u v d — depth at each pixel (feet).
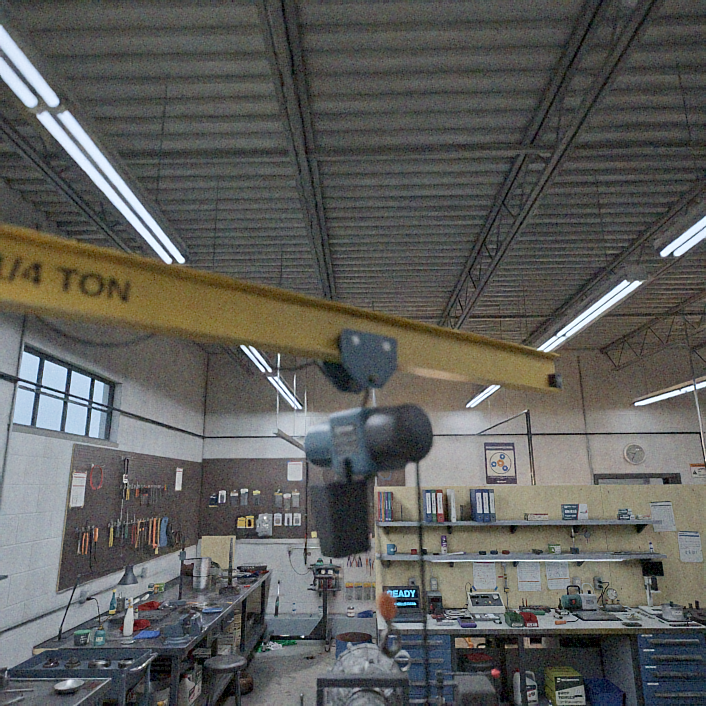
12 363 12.209
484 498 16.339
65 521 14.222
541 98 9.555
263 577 22.783
